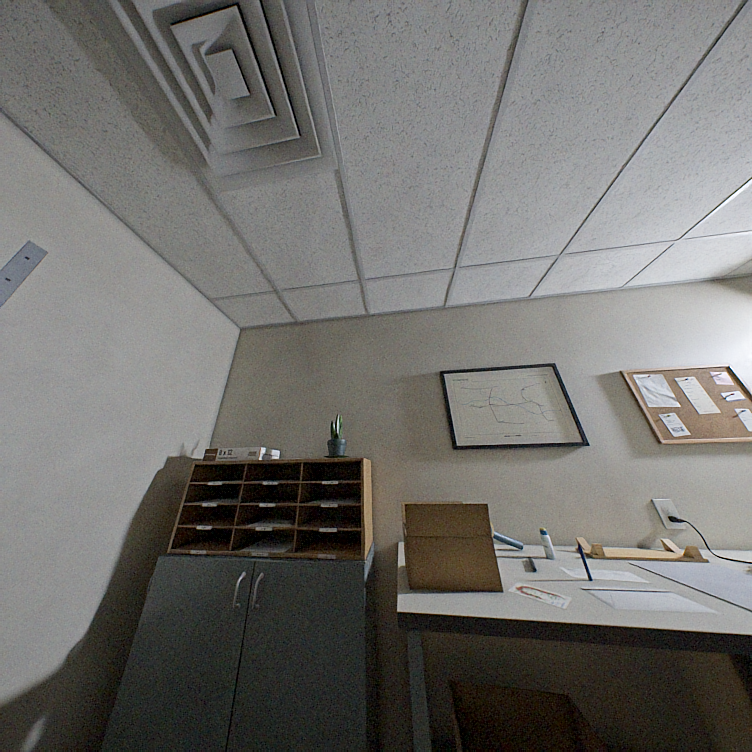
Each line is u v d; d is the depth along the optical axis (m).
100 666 0.941
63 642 0.846
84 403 0.952
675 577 0.740
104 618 0.964
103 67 0.711
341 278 1.490
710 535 1.021
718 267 1.446
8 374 0.769
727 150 0.916
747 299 1.443
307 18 0.636
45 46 0.675
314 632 0.833
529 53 0.697
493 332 1.609
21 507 0.775
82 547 0.914
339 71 0.724
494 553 0.710
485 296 1.659
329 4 0.620
